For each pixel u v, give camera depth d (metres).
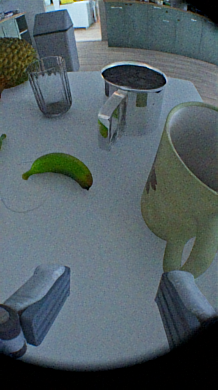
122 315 0.143
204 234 0.088
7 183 0.250
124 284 0.163
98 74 0.391
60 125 0.301
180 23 1.618
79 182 0.223
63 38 1.355
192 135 0.161
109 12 1.780
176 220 0.133
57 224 0.210
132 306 0.147
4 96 0.393
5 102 0.375
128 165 0.243
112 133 0.249
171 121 0.131
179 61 2.005
